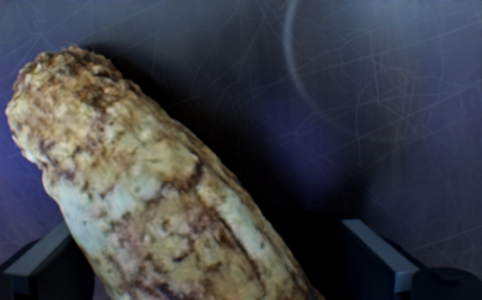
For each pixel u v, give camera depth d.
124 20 0.109
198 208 0.081
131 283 0.077
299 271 0.089
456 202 0.106
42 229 0.131
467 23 0.095
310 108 0.106
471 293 0.055
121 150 0.084
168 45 0.108
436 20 0.096
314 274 0.119
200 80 0.109
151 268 0.076
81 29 0.111
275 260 0.082
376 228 0.112
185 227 0.078
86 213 0.081
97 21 0.110
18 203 0.130
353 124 0.106
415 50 0.099
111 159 0.083
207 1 0.104
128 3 0.107
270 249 0.082
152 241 0.078
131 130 0.086
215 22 0.105
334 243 0.101
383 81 0.102
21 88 0.092
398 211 0.110
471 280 0.059
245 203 0.087
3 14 0.114
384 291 0.069
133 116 0.089
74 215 0.083
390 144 0.105
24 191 0.129
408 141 0.104
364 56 0.101
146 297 0.076
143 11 0.107
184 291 0.075
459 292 0.056
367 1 0.098
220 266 0.078
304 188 0.112
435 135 0.103
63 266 0.080
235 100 0.109
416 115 0.102
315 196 0.112
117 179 0.081
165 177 0.082
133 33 0.109
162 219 0.078
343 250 0.093
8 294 0.056
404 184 0.107
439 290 0.058
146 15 0.107
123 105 0.089
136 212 0.079
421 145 0.104
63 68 0.092
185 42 0.107
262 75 0.106
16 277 0.066
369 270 0.077
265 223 0.089
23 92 0.090
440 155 0.104
